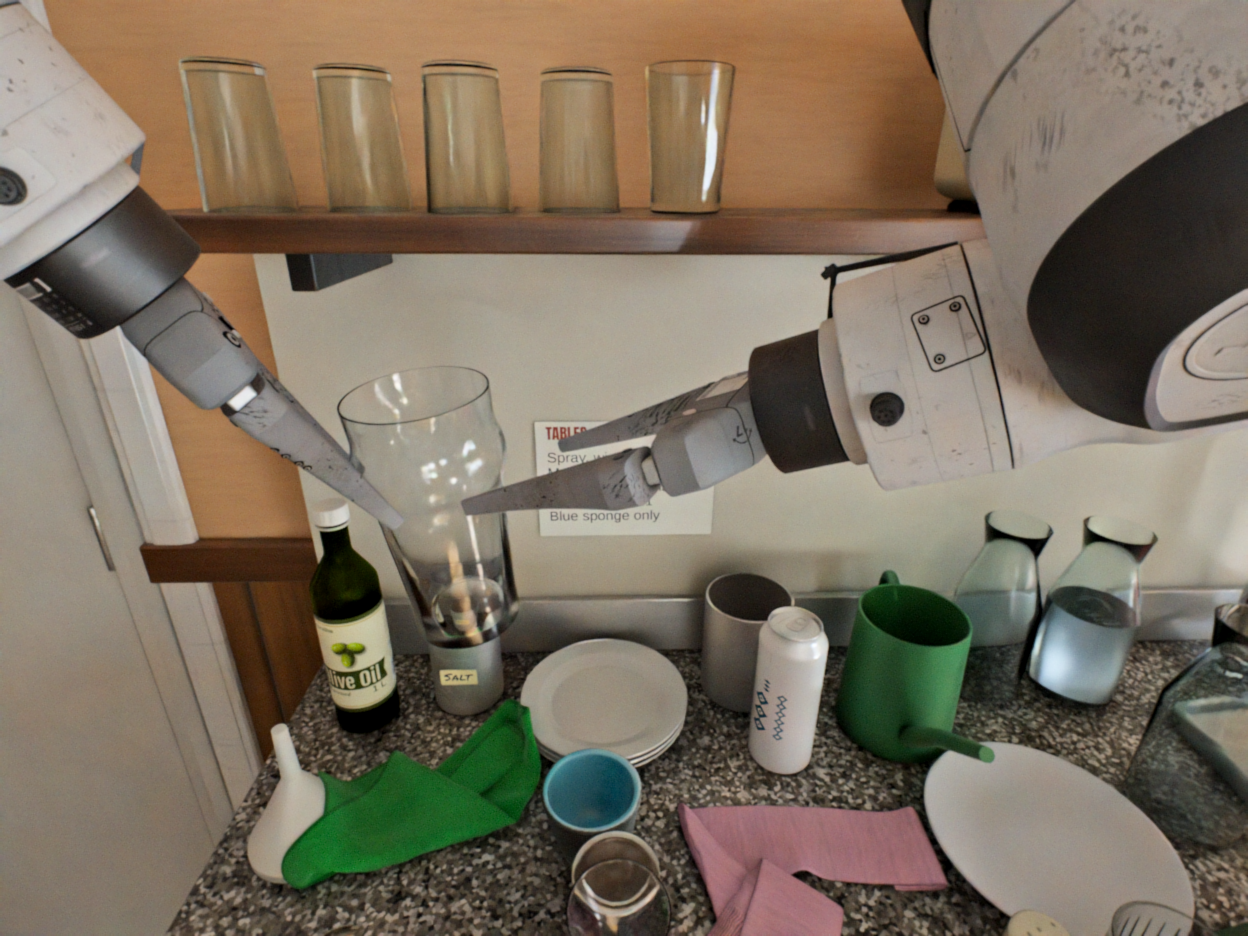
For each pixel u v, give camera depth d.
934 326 0.218
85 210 0.222
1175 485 0.797
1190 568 0.846
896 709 0.666
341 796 0.613
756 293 0.687
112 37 0.604
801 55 0.630
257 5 0.599
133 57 0.611
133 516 0.793
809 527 0.801
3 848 1.031
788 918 0.529
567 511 0.778
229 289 0.697
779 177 0.673
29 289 0.229
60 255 0.223
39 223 0.215
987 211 0.166
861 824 0.619
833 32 0.624
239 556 0.800
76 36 0.603
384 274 0.665
